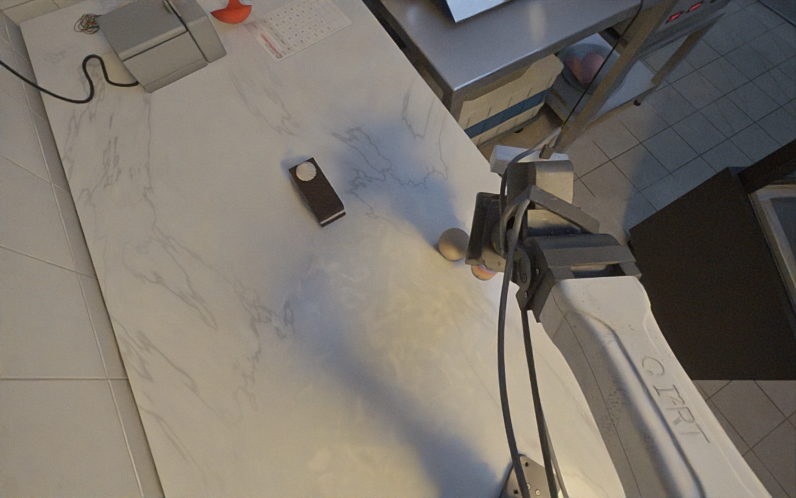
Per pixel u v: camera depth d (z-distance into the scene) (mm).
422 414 569
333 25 860
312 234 674
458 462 547
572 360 266
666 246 1378
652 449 192
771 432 1379
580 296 258
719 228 1154
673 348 1350
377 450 551
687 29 1397
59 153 730
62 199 701
